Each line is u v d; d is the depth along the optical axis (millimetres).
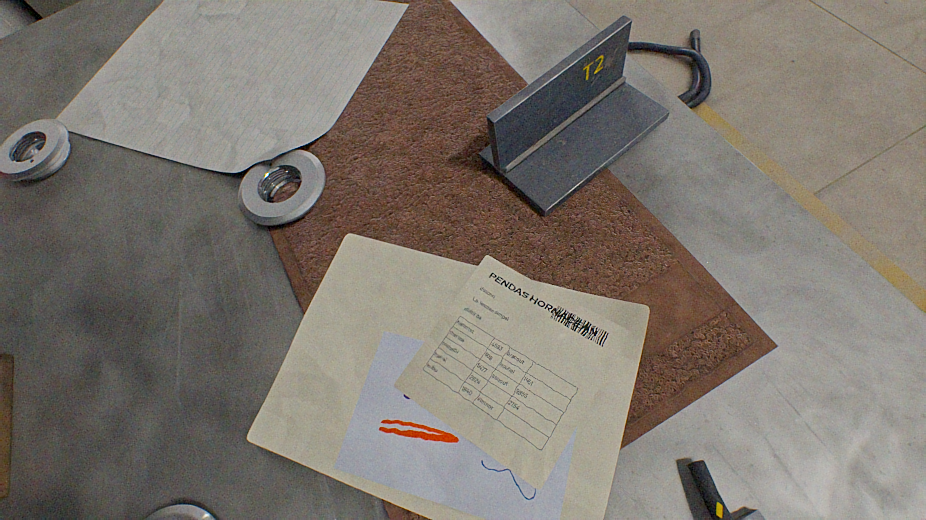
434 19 432
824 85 1436
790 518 239
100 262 372
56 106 464
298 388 301
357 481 270
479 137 365
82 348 341
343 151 379
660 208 324
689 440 261
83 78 477
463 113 378
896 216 1230
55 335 349
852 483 242
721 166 332
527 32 417
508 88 383
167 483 291
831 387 262
